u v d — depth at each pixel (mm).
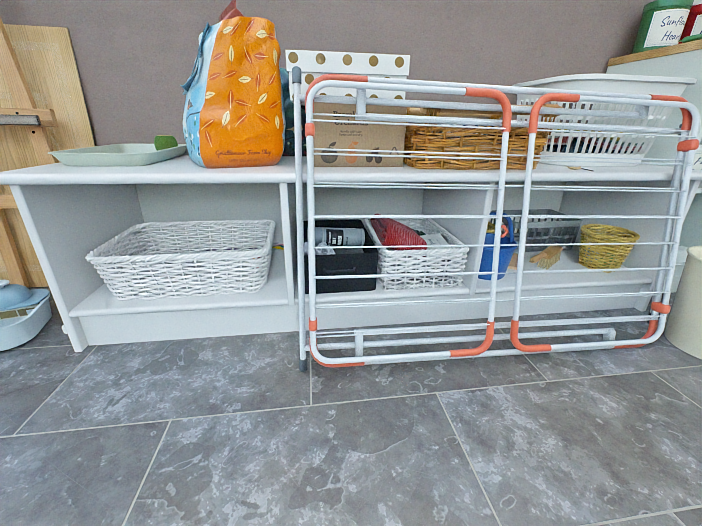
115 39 1049
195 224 1137
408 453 637
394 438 667
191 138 795
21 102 973
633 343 917
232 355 894
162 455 624
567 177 871
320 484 579
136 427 680
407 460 624
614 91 913
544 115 843
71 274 866
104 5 1013
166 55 1085
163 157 943
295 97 727
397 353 915
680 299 945
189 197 1249
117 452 628
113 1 1012
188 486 572
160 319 923
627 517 540
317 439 662
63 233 844
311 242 738
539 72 1278
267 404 741
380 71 814
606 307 1153
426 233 1310
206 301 913
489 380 824
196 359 877
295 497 558
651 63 1130
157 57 1083
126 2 1018
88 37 1037
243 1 1059
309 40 1126
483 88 738
